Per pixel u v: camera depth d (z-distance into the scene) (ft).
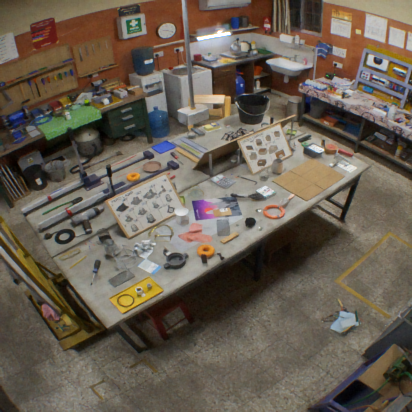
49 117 11.710
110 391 7.057
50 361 7.591
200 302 9.094
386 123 11.597
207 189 8.525
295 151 9.615
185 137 10.197
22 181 13.064
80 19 10.506
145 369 7.596
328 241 10.484
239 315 8.758
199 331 8.434
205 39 14.934
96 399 6.838
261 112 10.357
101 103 12.209
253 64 15.991
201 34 14.057
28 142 10.703
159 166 9.229
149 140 14.530
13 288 9.340
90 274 6.746
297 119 15.629
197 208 8.049
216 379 7.382
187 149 9.772
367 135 13.798
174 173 9.020
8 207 12.066
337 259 9.957
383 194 11.976
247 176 8.845
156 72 13.704
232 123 10.808
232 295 9.231
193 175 8.934
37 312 8.754
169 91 14.939
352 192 10.053
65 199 8.437
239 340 8.202
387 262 9.739
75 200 8.323
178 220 7.613
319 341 8.023
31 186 12.578
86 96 12.756
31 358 7.592
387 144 13.183
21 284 9.467
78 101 12.479
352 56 12.976
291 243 9.762
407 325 5.634
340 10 11.525
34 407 6.372
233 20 14.467
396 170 13.021
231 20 14.393
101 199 8.153
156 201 7.632
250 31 16.133
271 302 9.012
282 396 6.915
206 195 8.369
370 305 8.688
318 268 9.760
